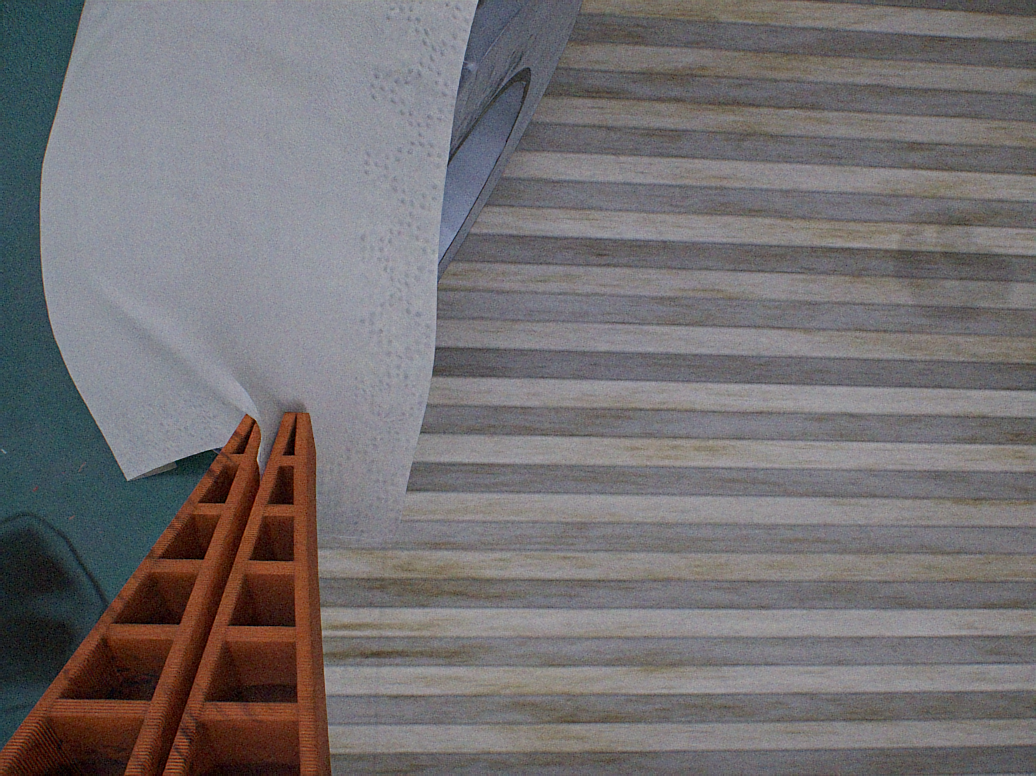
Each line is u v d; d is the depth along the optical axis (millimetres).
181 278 134
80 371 163
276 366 143
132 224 134
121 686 111
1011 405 281
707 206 275
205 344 134
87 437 260
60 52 261
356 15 132
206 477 128
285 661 109
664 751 270
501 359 269
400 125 133
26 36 261
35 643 256
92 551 259
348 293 137
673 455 272
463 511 267
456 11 135
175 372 143
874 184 279
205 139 132
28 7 261
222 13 130
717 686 272
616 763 269
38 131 260
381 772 263
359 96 132
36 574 257
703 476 273
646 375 272
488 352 269
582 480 270
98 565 259
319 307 138
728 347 274
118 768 105
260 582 115
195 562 115
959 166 282
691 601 272
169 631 106
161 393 153
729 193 276
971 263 281
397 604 265
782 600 274
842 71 279
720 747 271
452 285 268
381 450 152
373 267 136
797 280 277
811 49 279
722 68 276
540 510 269
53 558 257
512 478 268
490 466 268
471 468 267
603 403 271
